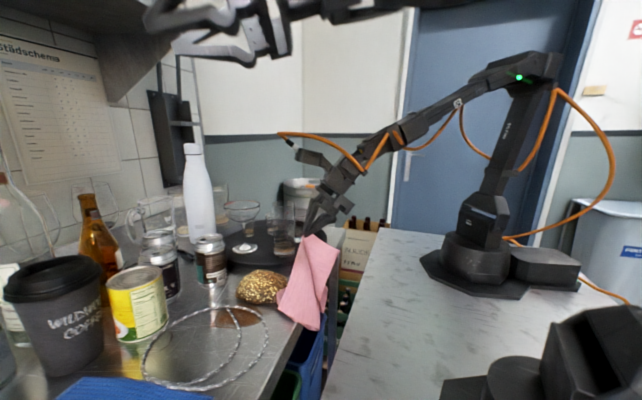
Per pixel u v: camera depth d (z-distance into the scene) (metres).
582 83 1.746
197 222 0.833
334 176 0.514
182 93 1.043
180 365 0.433
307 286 0.534
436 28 2.061
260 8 0.224
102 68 0.768
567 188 1.914
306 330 1.108
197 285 0.641
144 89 0.897
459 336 0.458
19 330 0.462
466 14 1.993
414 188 2.391
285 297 0.540
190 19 0.214
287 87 1.964
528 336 0.464
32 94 0.644
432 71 2.132
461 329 0.473
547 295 0.576
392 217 2.307
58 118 0.690
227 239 0.886
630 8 1.624
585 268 1.782
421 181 2.359
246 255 0.776
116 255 0.565
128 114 0.853
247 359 0.441
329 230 0.981
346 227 1.645
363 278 0.621
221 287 0.632
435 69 2.124
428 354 0.421
